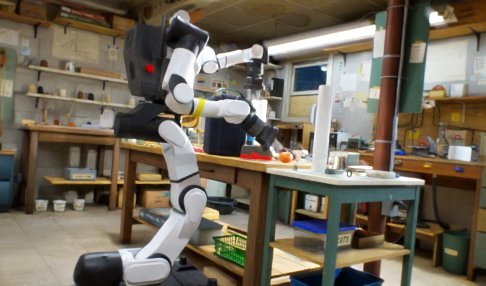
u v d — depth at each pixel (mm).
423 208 3786
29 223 3463
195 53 1558
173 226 1798
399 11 2030
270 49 4819
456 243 2977
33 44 4206
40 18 4029
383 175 1658
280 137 4888
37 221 3559
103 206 4514
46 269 2395
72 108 4494
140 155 2910
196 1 3677
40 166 4335
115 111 4798
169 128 1718
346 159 1741
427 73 3821
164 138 1719
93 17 4323
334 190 1431
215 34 5587
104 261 1643
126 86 4859
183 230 1800
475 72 3476
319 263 1472
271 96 5310
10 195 3785
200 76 5491
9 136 4132
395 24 2034
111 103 4598
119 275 1657
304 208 4339
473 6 3259
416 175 3820
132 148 2913
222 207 4566
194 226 1815
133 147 2899
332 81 4748
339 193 1431
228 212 4655
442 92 3500
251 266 1816
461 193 3519
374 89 2208
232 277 2189
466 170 2900
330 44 4338
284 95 5380
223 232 2815
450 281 2818
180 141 1748
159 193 4713
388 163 2056
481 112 3396
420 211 3761
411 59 2042
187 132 5291
